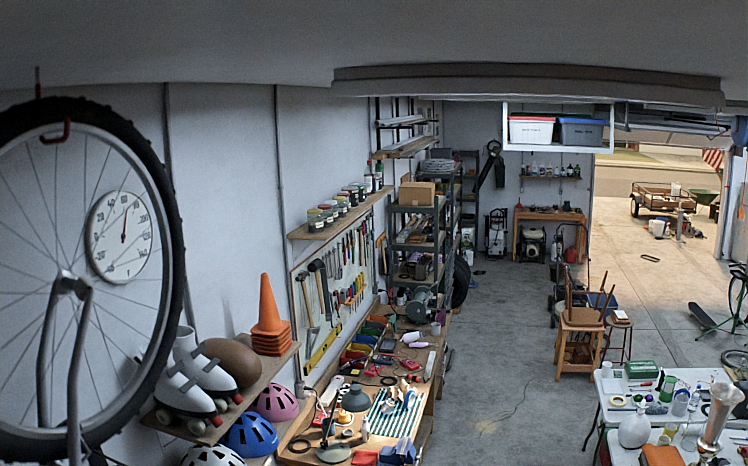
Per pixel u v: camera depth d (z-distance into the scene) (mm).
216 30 623
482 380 4397
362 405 2071
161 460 1420
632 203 10430
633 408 2568
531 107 7571
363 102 3571
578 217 7267
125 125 813
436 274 4295
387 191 3480
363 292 3586
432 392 3556
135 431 1310
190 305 1599
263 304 1765
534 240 7916
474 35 772
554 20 582
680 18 452
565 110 7401
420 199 4235
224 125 1805
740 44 566
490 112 7807
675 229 8763
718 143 6456
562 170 7514
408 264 4752
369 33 753
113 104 1220
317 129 2726
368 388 2886
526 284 6748
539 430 3534
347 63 1293
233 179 1893
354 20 628
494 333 5342
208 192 1728
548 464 3103
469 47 946
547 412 3762
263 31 673
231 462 1412
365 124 3643
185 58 893
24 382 918
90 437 726
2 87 802
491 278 7075
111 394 1223
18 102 893
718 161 7721
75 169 1102
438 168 5592
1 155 559
